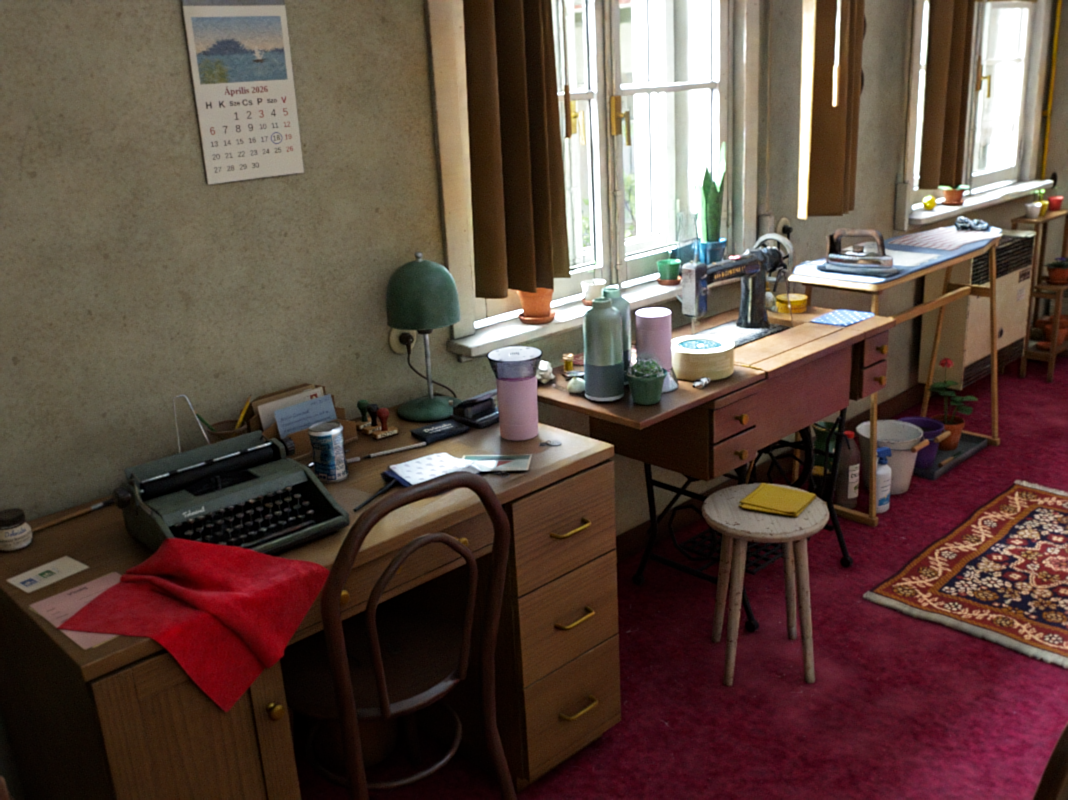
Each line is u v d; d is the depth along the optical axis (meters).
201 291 2.163
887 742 2.393
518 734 2.210
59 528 1.943
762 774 2.311
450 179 2.546
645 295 3.045
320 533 1.827
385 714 1.834
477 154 2.331
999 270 4.425
